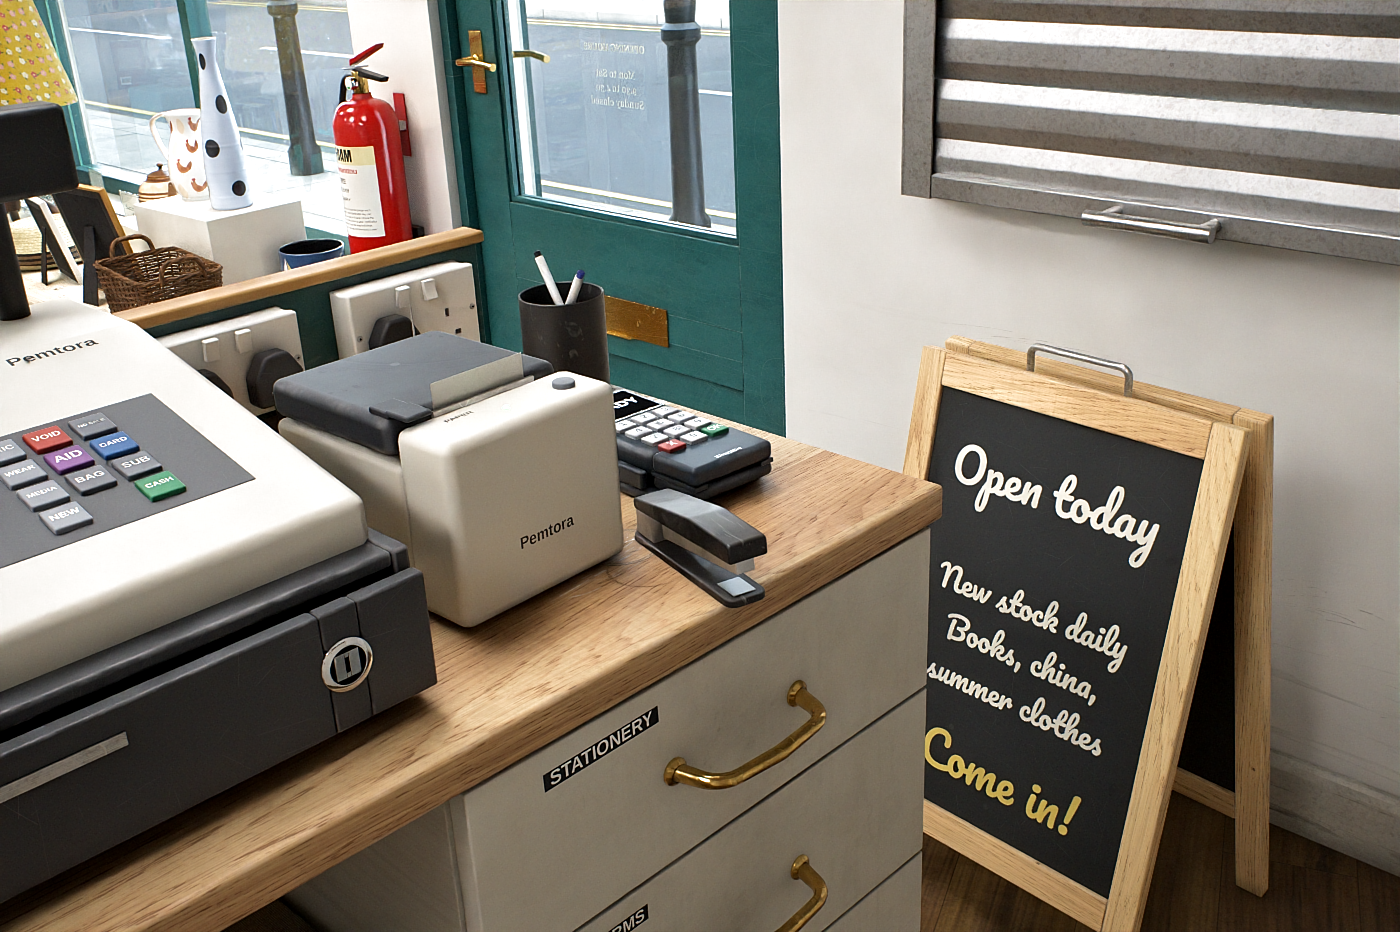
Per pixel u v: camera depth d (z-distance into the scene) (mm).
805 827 1095
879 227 2328
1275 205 1781
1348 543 1933
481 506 899
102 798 695
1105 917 1740
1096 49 1893
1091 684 1733
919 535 1111
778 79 2411
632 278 2875
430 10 2993
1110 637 1708
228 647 736
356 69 3056
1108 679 1715
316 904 1031
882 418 2454
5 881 669
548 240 3028
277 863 728
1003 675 1830
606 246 2901
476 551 905
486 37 2959
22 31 3811
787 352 2565
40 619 690
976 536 1842
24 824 669
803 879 1088
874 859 1187
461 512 888
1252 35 1750
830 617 1048
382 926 958
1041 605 1777
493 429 896
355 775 785
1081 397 1700
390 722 833
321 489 811
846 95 2290
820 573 1021
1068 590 1746
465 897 858
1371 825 2026
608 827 920
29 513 760
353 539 811
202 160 3437
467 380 940
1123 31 1864
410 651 816
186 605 743
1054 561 1757
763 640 994
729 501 1102
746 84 2498
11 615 689
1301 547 1983
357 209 3119
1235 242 1911
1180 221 1858
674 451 1096
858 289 2401
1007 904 2001
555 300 1326
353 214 3130
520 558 937
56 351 912
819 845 1117
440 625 939
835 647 1063
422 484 896
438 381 922
